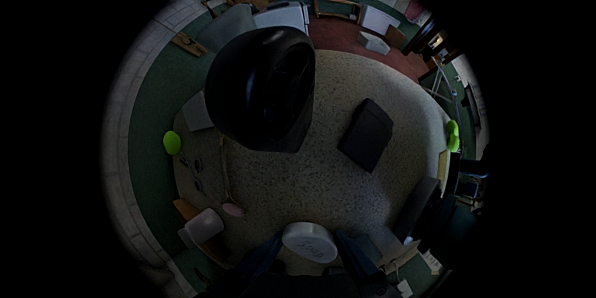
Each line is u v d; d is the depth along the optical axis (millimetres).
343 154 104
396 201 90
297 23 280
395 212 90
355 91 96
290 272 130
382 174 96
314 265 118
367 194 100
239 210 117
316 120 107
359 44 735
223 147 115
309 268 121
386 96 87
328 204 109
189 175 160
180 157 171
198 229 81
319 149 108
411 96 71
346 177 104
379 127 81
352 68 93
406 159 85
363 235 101
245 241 139
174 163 191
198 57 174
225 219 142
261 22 232
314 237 85
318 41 869
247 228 133
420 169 76
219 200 140
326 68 100
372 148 84
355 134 86
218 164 134
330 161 107
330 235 99
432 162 62
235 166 127
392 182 92
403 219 71
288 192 116
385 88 85
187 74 173
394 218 89
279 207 120
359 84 94
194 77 227
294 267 126
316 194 111
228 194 117
